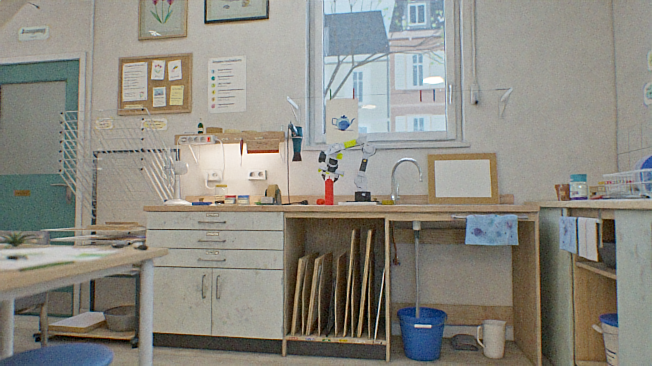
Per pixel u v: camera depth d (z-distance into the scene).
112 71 3.514
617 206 1.648
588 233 1.841
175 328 2.709
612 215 1.785
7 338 1.564
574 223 2.003
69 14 3.611
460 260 2.984
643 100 2.537
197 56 3.393
